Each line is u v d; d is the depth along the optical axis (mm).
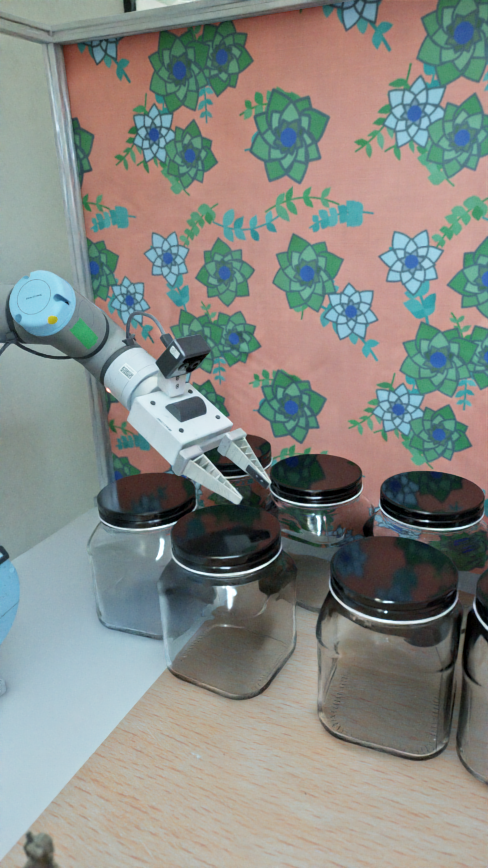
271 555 647
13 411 1054
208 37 799
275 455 953
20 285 653
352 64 739
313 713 651
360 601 559
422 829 534
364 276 810
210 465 673
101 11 1141
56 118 908
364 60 733
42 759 611
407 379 829
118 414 1058
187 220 891
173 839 532
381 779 578
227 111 818
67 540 993
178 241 907
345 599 572
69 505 1209
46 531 1160
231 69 800
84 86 893
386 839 526
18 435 1070
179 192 883
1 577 561
